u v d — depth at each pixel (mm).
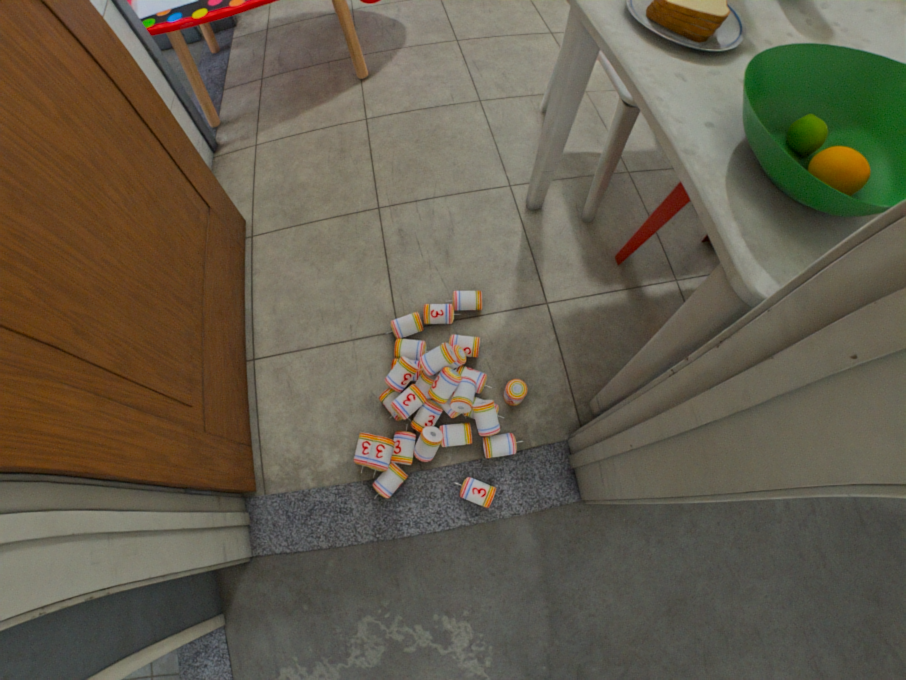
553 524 1010
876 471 234
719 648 881
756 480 366
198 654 908
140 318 695
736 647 879
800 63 450
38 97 494
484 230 1273
